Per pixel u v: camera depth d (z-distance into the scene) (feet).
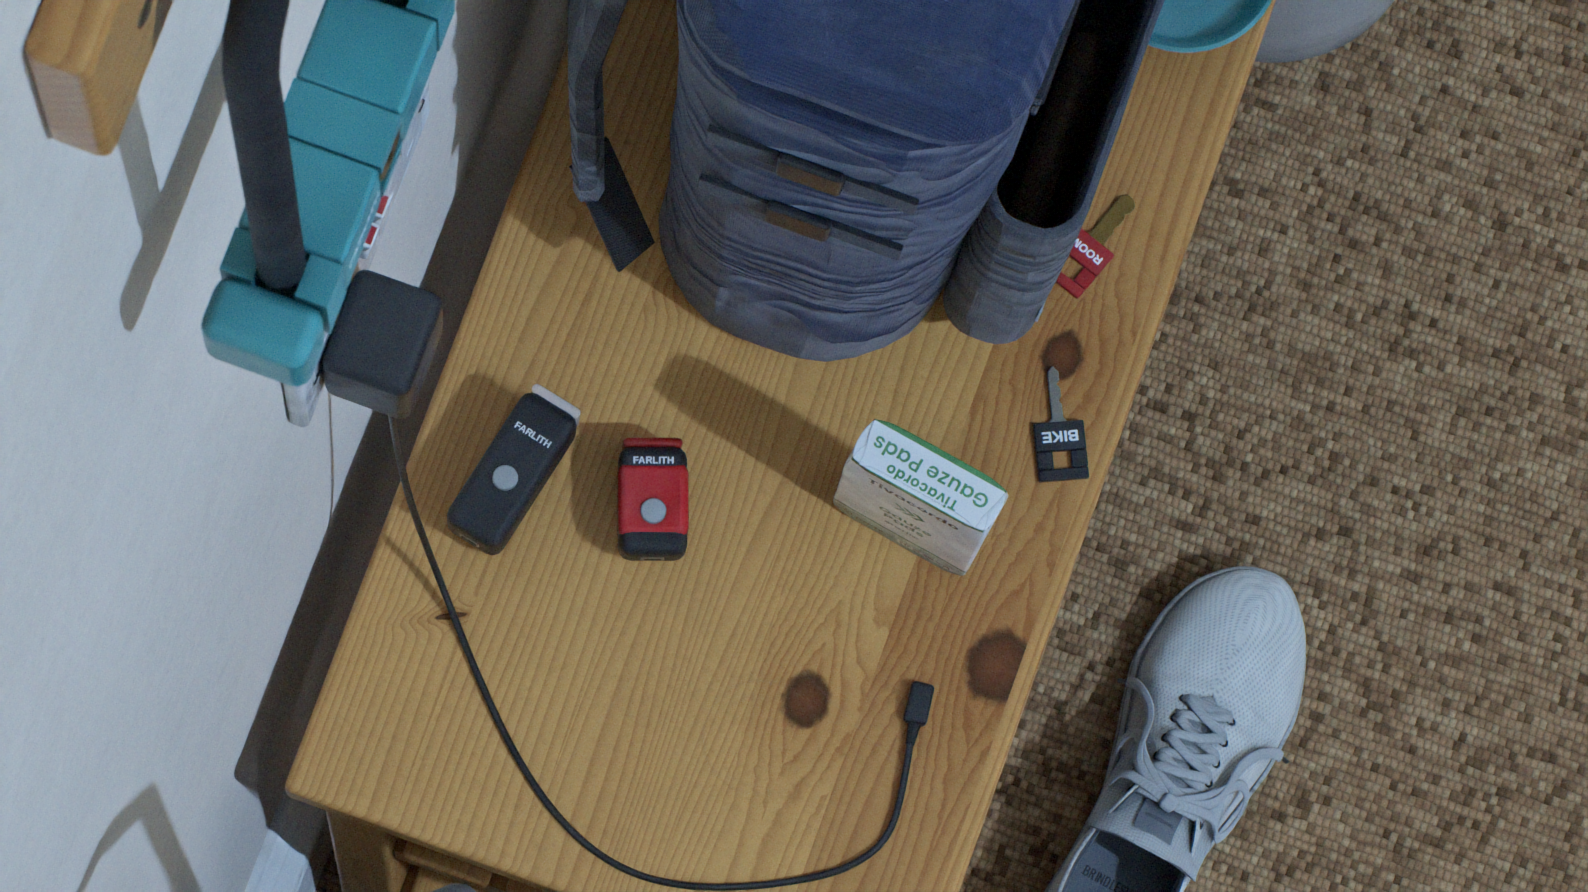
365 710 7.120
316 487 6.916
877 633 7.142
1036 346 7.225
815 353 7.153
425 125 6.628
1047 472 7.176
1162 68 7.306
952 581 7.156
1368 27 8.924
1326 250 8.878
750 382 7.214
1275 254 8.877
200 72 4.565
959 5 5.833
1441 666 8.730
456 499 7.076
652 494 7.085
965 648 7.137
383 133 4.539
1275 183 8.902
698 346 7.225
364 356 6.091
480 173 7.655
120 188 4.354
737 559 7.163
